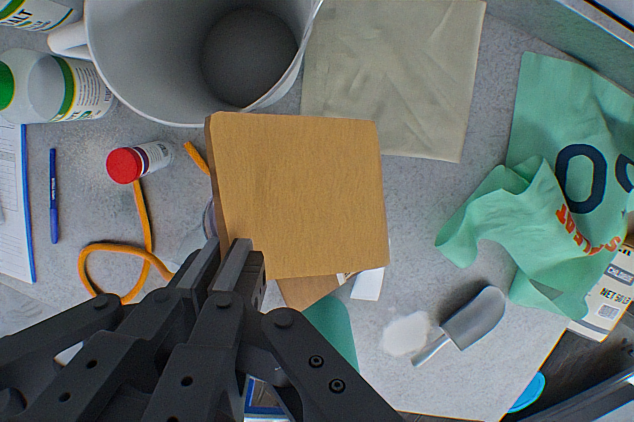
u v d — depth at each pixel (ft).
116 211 1.332
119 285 1.431
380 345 1.429
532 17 0.914
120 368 0.197
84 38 0.571
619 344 4.578
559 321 1.355
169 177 1.277
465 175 1.202
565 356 4.676
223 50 1.126
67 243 1.394
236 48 1.122
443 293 1.341
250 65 1.136
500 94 1.112
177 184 1.282
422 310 1.368
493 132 1.151
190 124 0.579
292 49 1.113
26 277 1.454
